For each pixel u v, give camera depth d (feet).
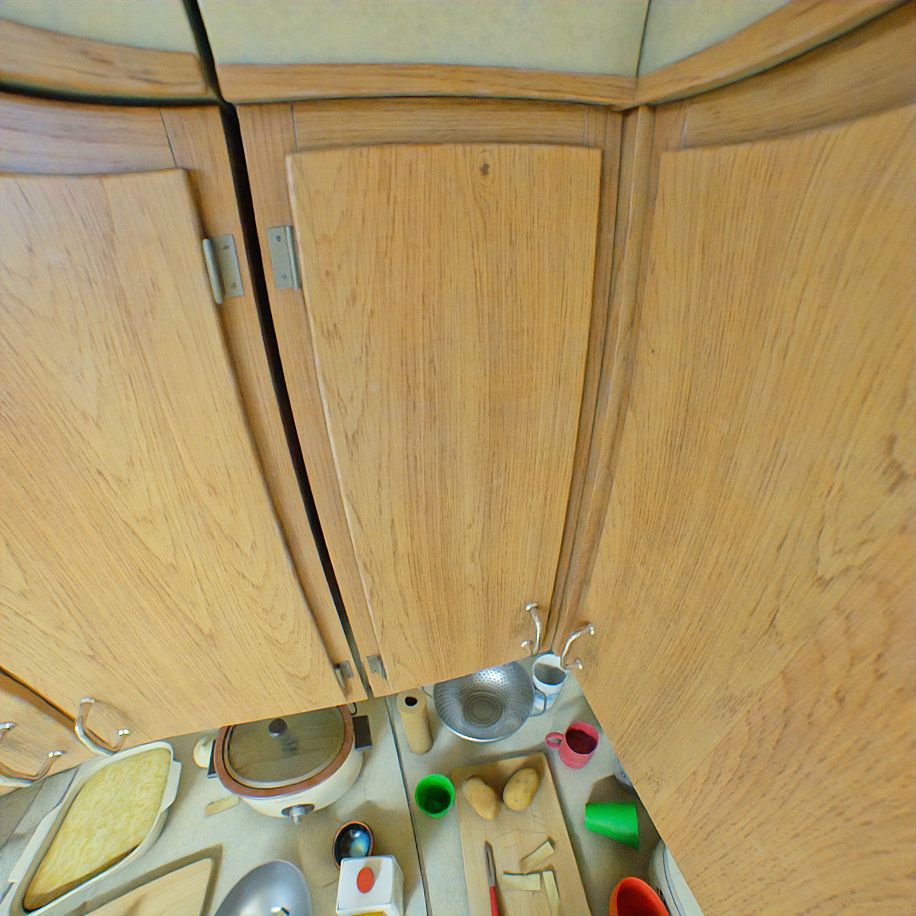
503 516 1.633
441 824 2.716
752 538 0.944
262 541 1.397
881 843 0.776
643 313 1.208
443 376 1.277
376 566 1.590
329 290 1.065
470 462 1.462
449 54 0.826
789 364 0.780
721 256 0.887
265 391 1.203
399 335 1.178
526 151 1.005
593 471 1.667
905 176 0.570
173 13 0.691
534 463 1.542
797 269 0.722
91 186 0.794
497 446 1.459
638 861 2.489
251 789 2.457
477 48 0.832
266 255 1.021
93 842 2.573
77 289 0.878
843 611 0.740
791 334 0.763
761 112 0.769
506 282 1.180
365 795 2.889
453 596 1.798
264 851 2.594
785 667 0.879
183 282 0.947
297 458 1.500
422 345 1.211
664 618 1.333
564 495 1.668
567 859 2.473
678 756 1.312
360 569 1.580
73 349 0.937
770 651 0.916
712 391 1.008
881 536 0.662
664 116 0.989
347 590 1.690
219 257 0.984
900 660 0.671
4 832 2.834
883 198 0.591
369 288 1.091
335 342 1.139
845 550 0.722
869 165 0.601
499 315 1.226
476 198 1.040
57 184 0.779
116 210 0.826
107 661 1.489
